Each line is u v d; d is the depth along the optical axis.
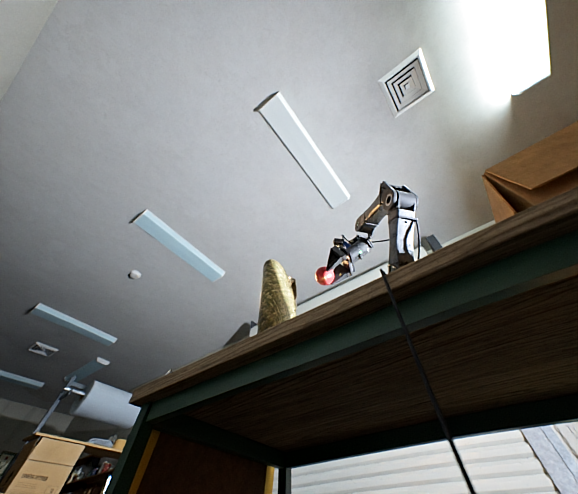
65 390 2.609
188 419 0.816
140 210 2.855
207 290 3.663
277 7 1.829
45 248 3.190
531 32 1.874
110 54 2.000
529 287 0.376
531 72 2.017
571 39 1.958
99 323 4.155
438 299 0.429
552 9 1.856
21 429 5.837
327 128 2.328
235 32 1.912
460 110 2.234
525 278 0.371
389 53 1.989
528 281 0.368
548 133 2.359
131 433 0.702
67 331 4.288
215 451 0.909
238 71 2.060
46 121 2.298
